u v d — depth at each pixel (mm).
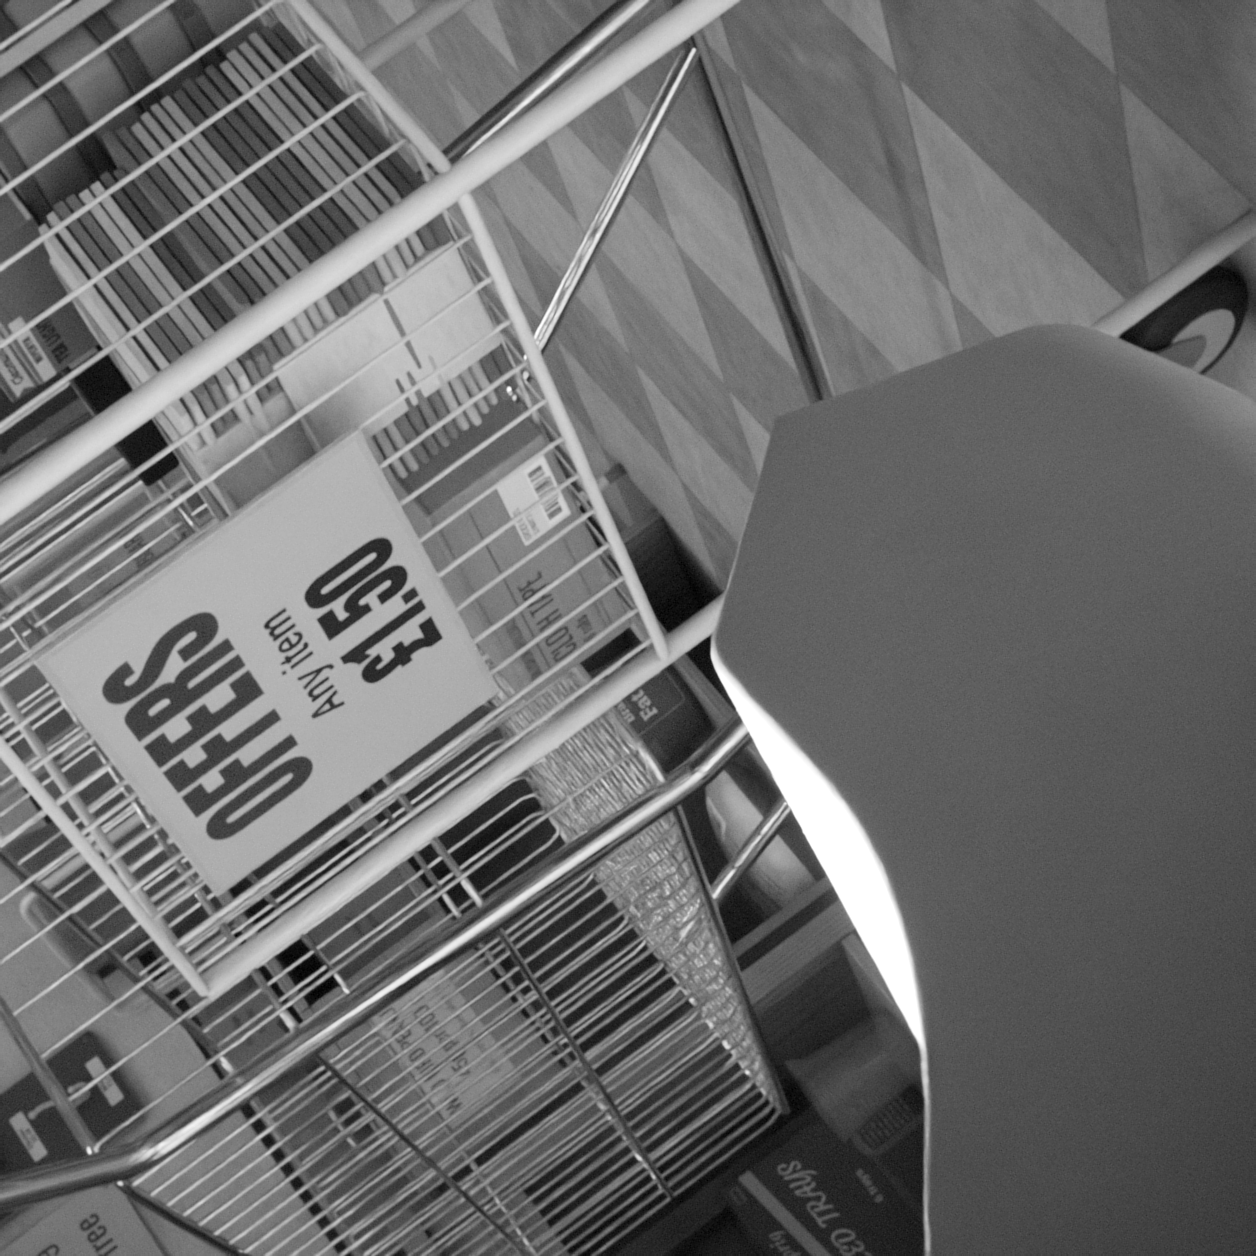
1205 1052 87
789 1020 4843
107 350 1686
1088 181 2406
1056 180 2466
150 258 1777
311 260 1732
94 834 2159
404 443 1864
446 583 2063
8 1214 5216
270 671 1866
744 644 120
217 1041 5171
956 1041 91
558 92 1696
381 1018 4686
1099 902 94
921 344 3083
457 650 1958
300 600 1837
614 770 2457
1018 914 95
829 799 108
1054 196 2492
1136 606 109
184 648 1807
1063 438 126
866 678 113
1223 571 108
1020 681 107
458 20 3985
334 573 1837
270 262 1738
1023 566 116
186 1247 5136
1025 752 103
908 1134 4752
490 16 3815
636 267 3987
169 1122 2192
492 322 1847
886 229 2943
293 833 1993
